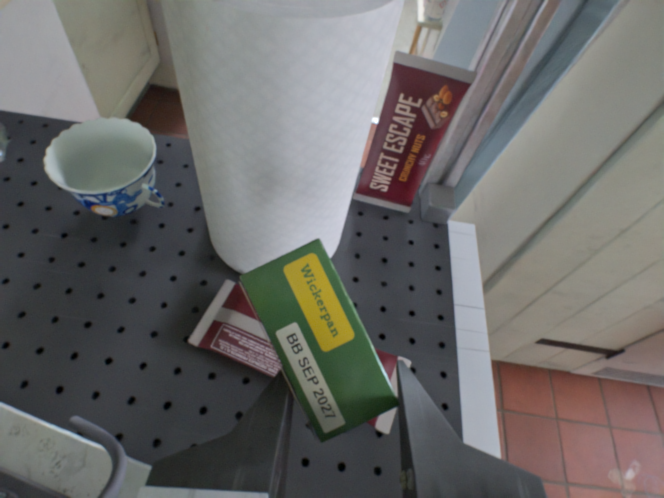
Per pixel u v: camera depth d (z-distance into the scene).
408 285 0.368
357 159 0.271
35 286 0.324
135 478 0.248
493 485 0.116
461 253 0.399
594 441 1.070
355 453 0.288
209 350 0.313
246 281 0.150
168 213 0.375
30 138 0.401
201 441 0.279
